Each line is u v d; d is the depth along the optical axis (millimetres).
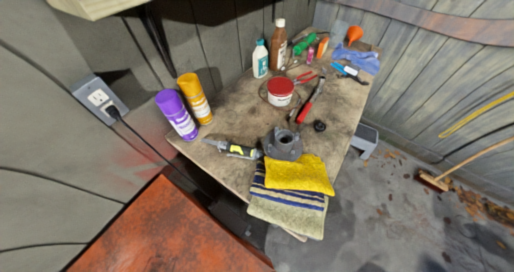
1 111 224
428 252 1010
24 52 216
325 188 411
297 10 923
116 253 376
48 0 200
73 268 347
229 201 1300
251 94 699
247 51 743
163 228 421
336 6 1022
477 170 1129
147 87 439
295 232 382
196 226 427
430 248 1025
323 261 1042
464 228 1082
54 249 381
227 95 697
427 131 1226
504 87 755
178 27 423
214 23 515
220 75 676
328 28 1169
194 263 375
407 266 974
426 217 1161
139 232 412
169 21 393
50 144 291
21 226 305
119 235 404
